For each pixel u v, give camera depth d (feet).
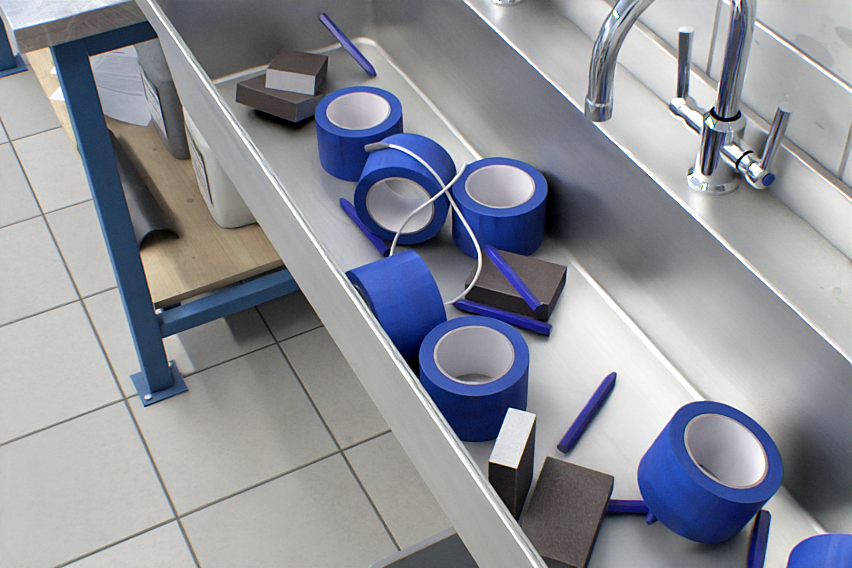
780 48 3.747
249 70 5.677
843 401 3.488
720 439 3.769
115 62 8.857
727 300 3.853
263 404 7.186
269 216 4.551
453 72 5.171
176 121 7.783
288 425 7.061
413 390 3.388
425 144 4.638
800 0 3.594
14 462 6.936
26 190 8.750
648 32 4.327
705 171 3.934
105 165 6.097
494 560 3.429
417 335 4.096
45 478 6.844
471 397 3.868
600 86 3.458
